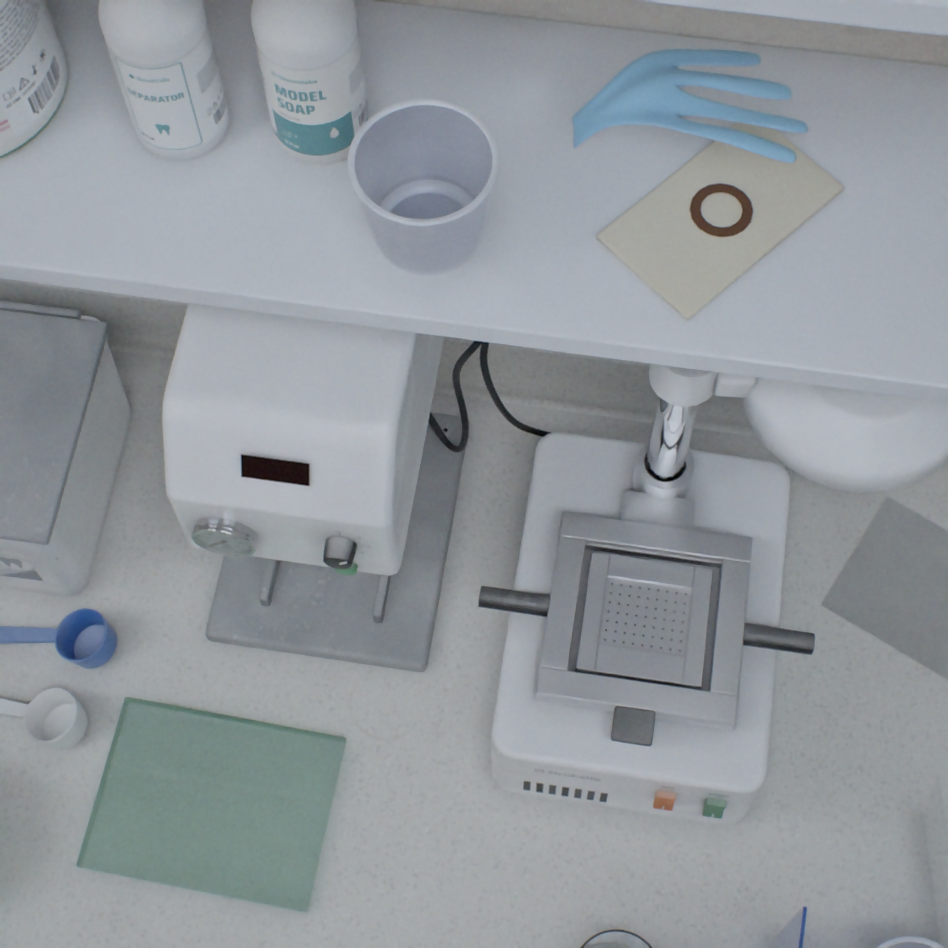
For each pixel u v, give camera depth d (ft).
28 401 4.553
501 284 3.310
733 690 4.179
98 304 4.989
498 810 4.573
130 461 5.049
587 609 4.313
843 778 4.596
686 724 4.248
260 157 3.451
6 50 3.237
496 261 3.333
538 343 3.295
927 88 3.500
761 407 3.831
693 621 4.294
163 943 4.433
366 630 4.741
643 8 3.519
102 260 3.348
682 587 4.339
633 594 4.339
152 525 4.956
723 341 3.246
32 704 4.628
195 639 4.800
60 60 3.474
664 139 3.455
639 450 4.420
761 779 4.188
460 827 4.554
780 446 3.822
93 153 3.462
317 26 3.080
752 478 4.542
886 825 4.538
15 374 4.590
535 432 4.983
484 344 4.435
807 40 3.528
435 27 3.591
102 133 3.483
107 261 3.347
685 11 3.507
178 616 4.831
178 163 3.448
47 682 4.751
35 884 4.505
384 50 3.566
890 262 3.318
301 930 4.442
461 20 3.598
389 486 3.807
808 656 4.749
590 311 3.280
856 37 3.496
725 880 4.482
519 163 3.434
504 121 3.481
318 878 4.501
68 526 4.585
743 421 5.011
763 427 3.844
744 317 3.269
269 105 3.332
